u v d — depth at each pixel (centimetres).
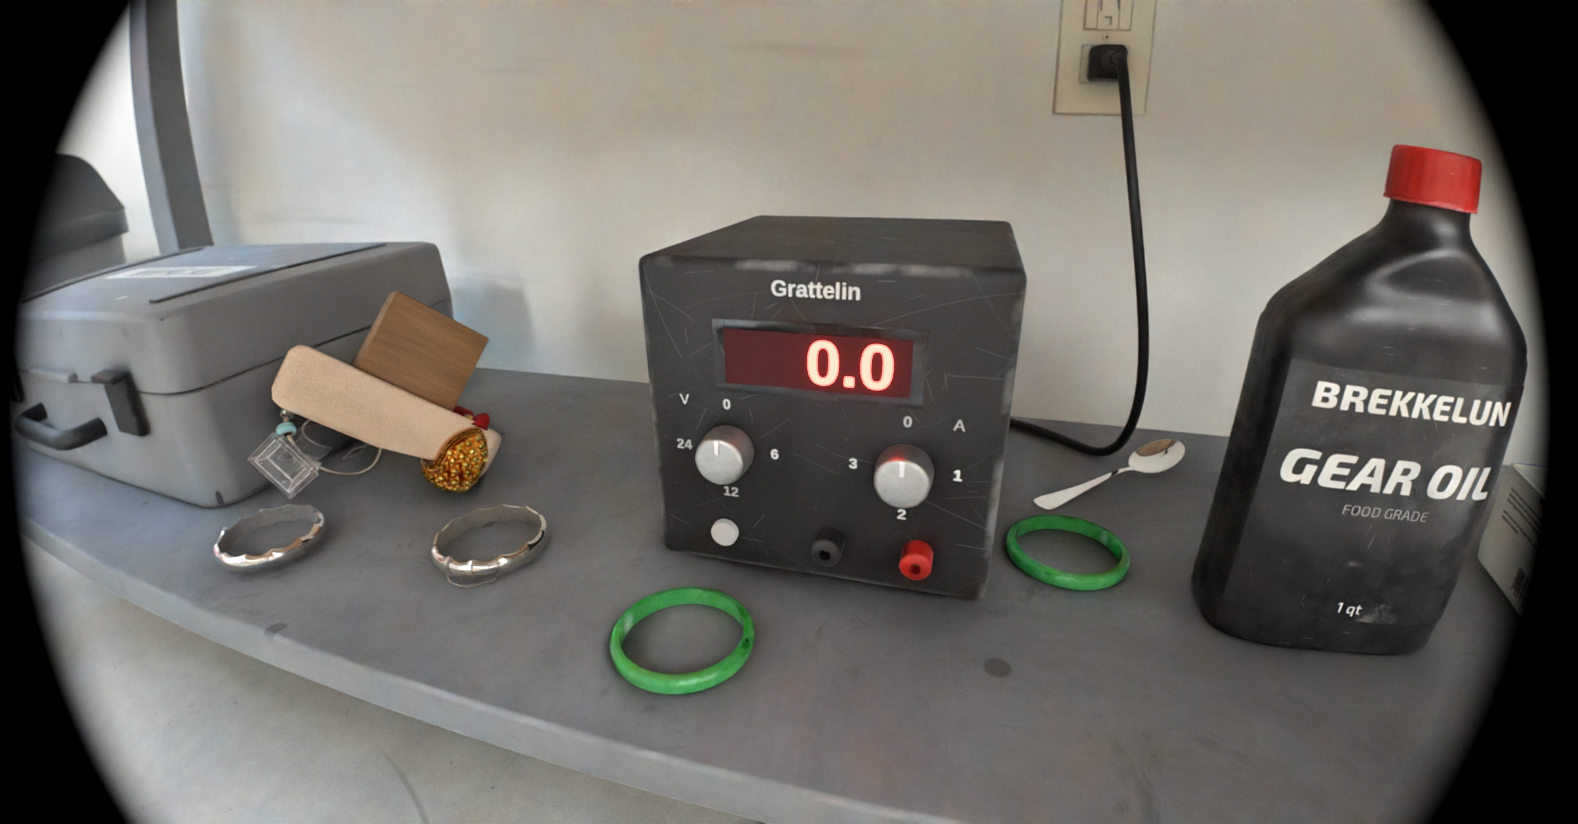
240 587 34.2
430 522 41.0
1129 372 56.1
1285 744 24.0
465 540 39.1
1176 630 30.8
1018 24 48.7
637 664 29.7
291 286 45.1
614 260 65.8
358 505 42.9
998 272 25.9
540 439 52.5
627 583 35.2
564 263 67.5
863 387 29.1
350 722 50.6
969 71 51.0
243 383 42.0
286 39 66.8
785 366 29.7
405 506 42.8
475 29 60.6
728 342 30.1
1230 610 29.4
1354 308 23.5
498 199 66.9
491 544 38.7
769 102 56.1
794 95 55.3
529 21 59.0
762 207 59.7
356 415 38.6
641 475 46.6
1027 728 25.9
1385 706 25.0
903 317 27.5
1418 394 23.3
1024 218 53.9
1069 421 54.4
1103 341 55.8
